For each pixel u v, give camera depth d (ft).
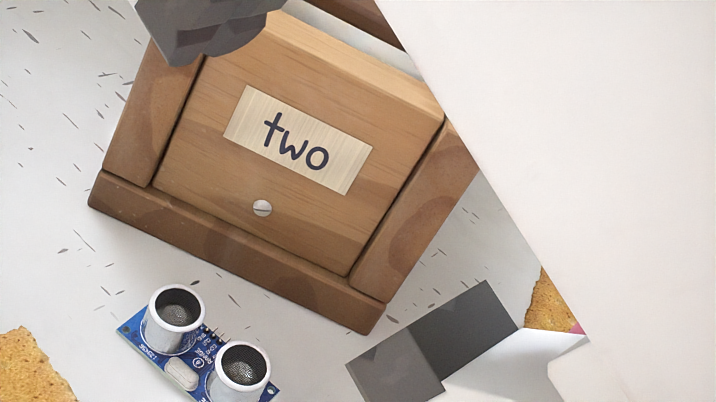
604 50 0.313
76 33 1.300
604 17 0.310
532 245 0.355
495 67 0.340
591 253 0.335
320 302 1.108
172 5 0.489
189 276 1.084
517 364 0.443
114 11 1.367
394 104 0.972
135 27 1.361
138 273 1.058
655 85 0.306
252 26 0.528
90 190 1.114
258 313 1.086
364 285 1.088
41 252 1.026
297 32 0.976
